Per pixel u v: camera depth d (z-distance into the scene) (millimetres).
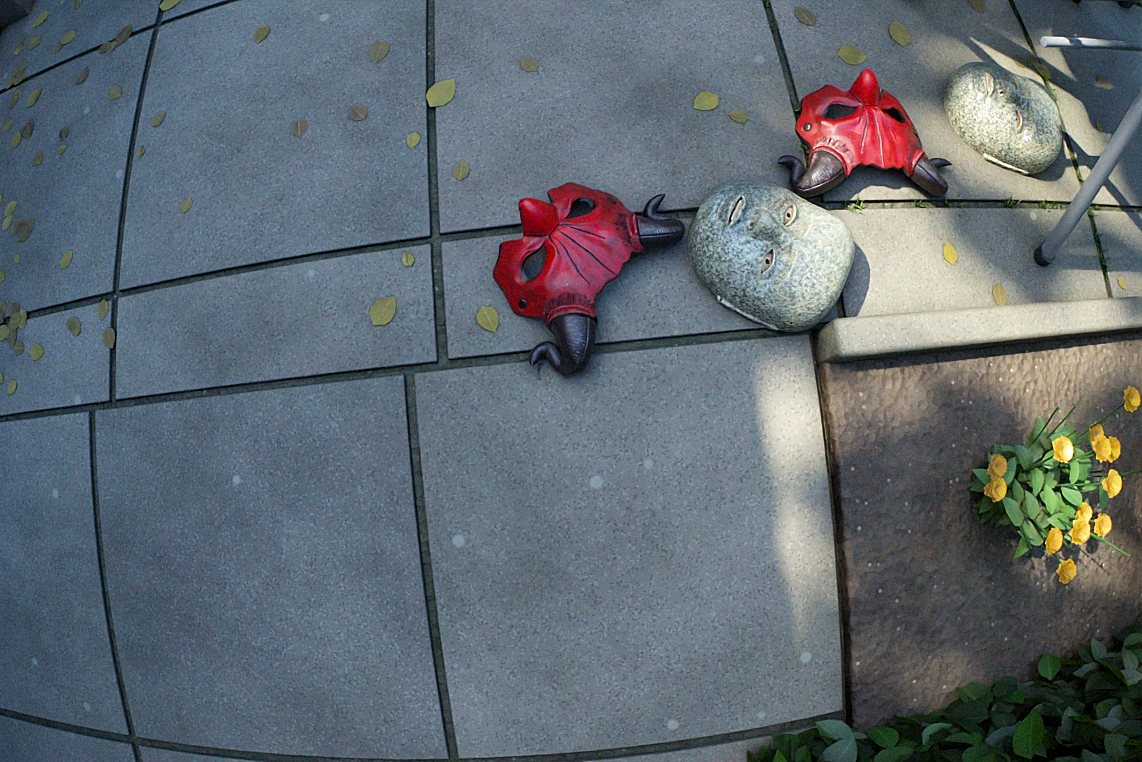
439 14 842
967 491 734
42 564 741
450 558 747
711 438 764
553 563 746
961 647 708
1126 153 821
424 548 755
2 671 716
